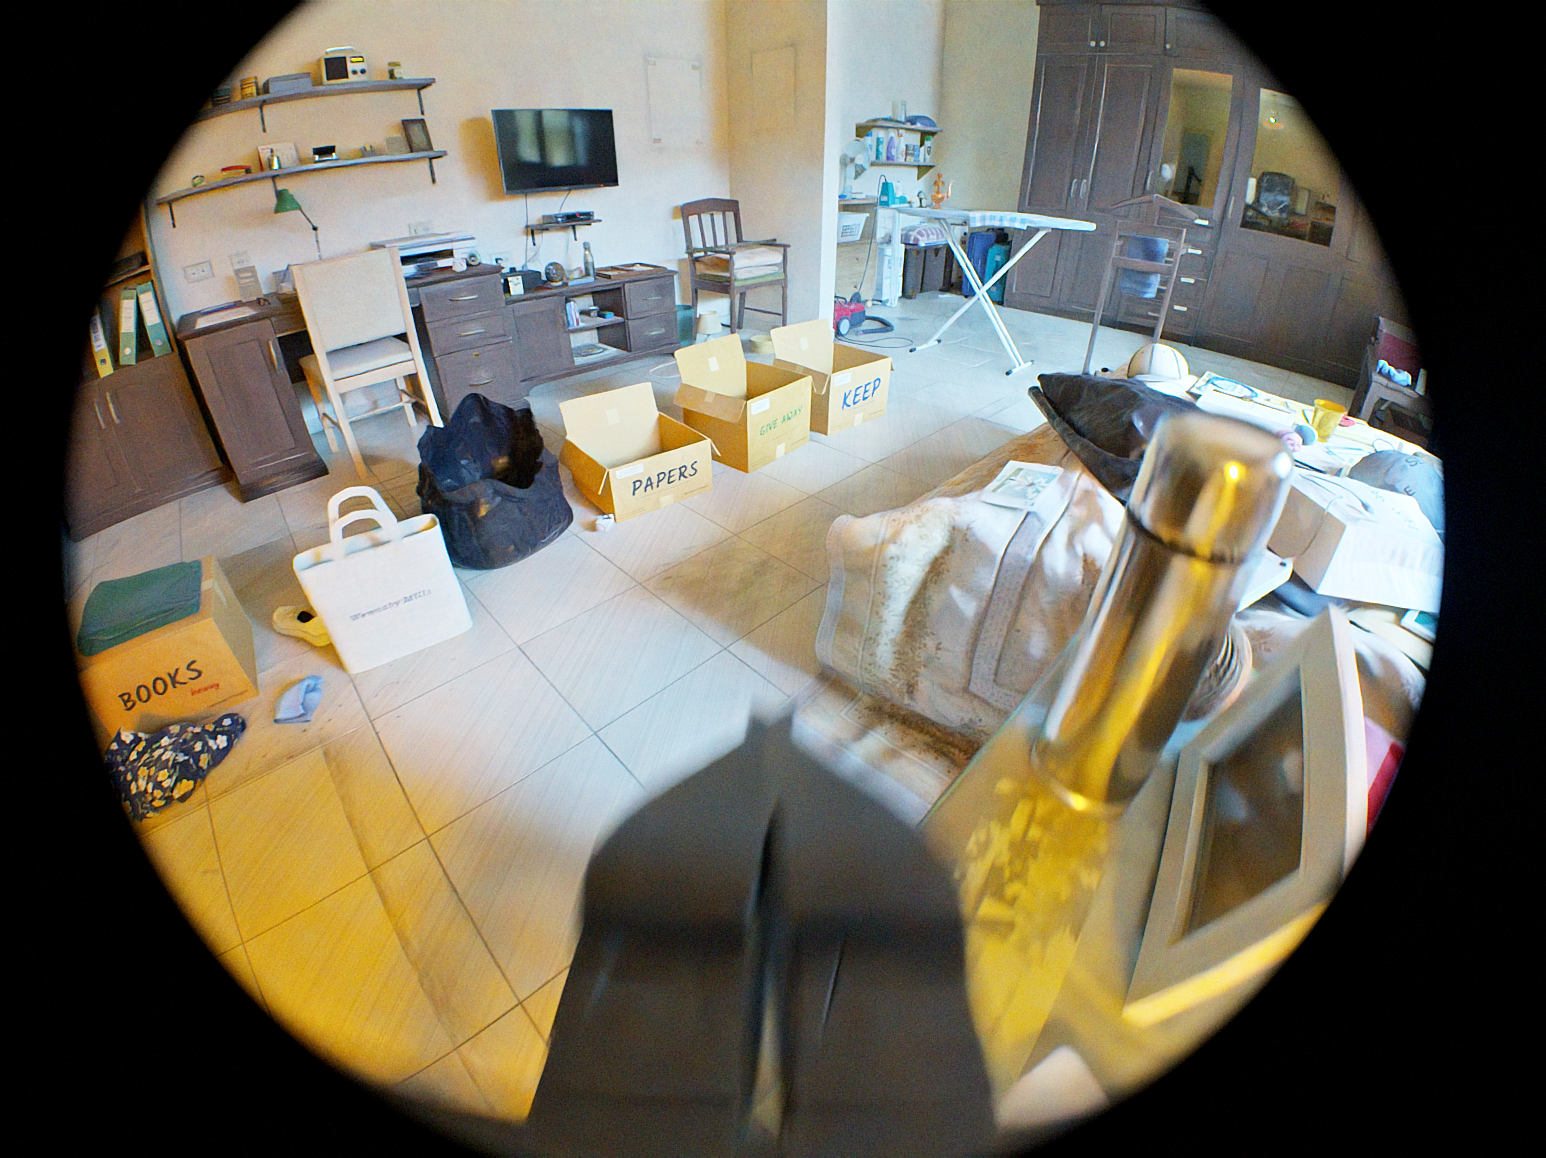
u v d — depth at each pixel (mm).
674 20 3456
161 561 1973
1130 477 1157
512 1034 834
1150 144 3913
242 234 2444
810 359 3077
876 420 2975
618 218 3768
